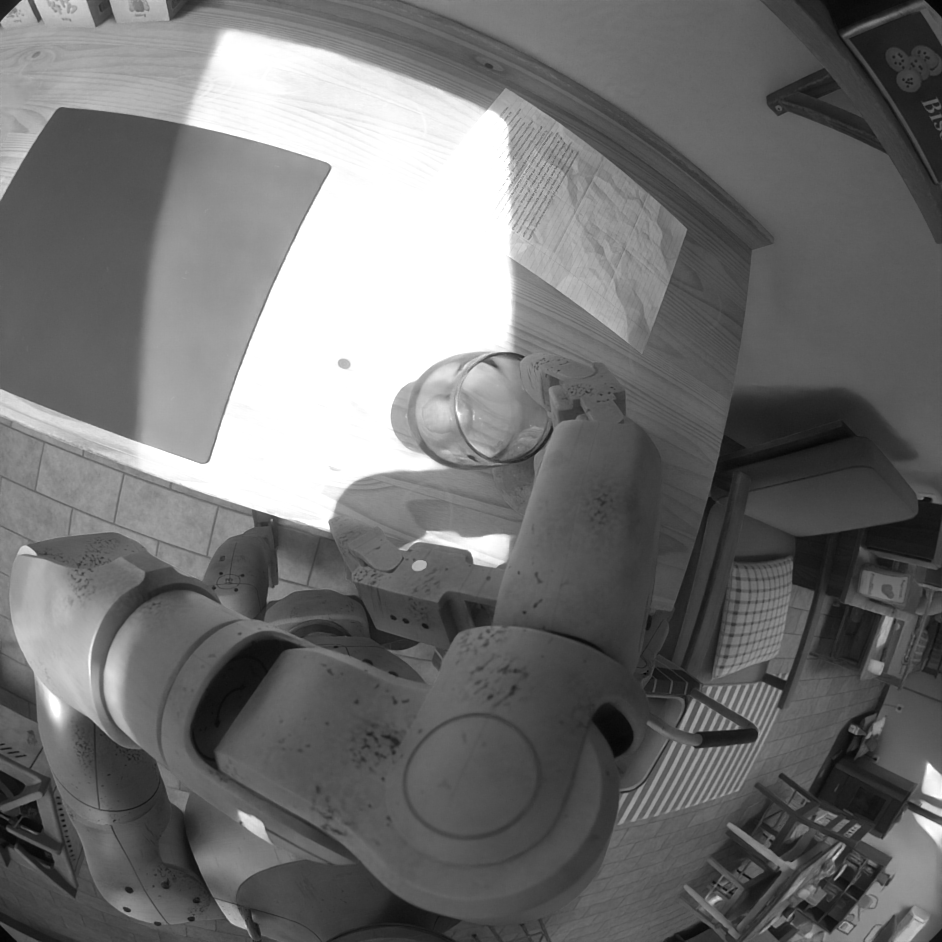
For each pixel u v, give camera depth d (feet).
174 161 1.034
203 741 0.342
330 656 0.350
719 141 1.357
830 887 7.687
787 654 7.091
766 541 4.342
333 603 1.805
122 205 0.994
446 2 1.054
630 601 0.369
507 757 0.251
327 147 1.208
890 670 6.976
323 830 0.257
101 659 0.319
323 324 1.278
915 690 9.304
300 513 1.305
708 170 1.554
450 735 0.272
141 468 1.125
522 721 0.272
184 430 1.160
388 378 1.360
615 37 1.048
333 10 1.088
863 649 6.371
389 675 0.353
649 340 1.680
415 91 1.276
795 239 1.694
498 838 0.213
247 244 1.165
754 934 5.250
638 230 1.630
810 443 3.138
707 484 1.851
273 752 0.275
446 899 0.193
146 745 0.306
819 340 2.428
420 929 0.455
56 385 0.990
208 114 1.046
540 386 0.705
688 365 1.761
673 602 1.844
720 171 1.525
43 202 0.869
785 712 7.466
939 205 0.620
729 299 1.836
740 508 3.503
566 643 0.321
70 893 1.680
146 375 1.102
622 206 1.597
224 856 0.559
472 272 1.418
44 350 0.959
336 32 1.137
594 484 0.416
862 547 4.052
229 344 1.184
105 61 0.826
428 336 1.389
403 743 0.286
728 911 6.091
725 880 8.349
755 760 7.321
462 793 0.234
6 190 0.786
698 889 7.788
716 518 4.010
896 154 0.571
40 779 1.813
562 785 0.241
